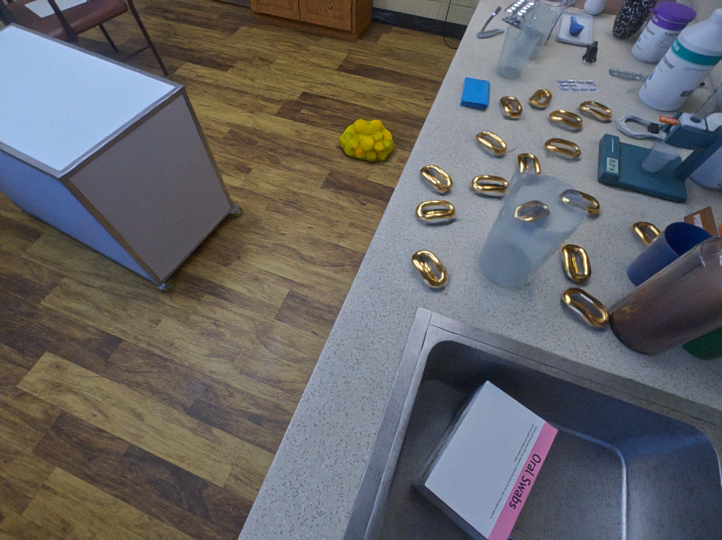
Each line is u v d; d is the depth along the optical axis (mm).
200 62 2517
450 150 729
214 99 2297
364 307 543
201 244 1708
